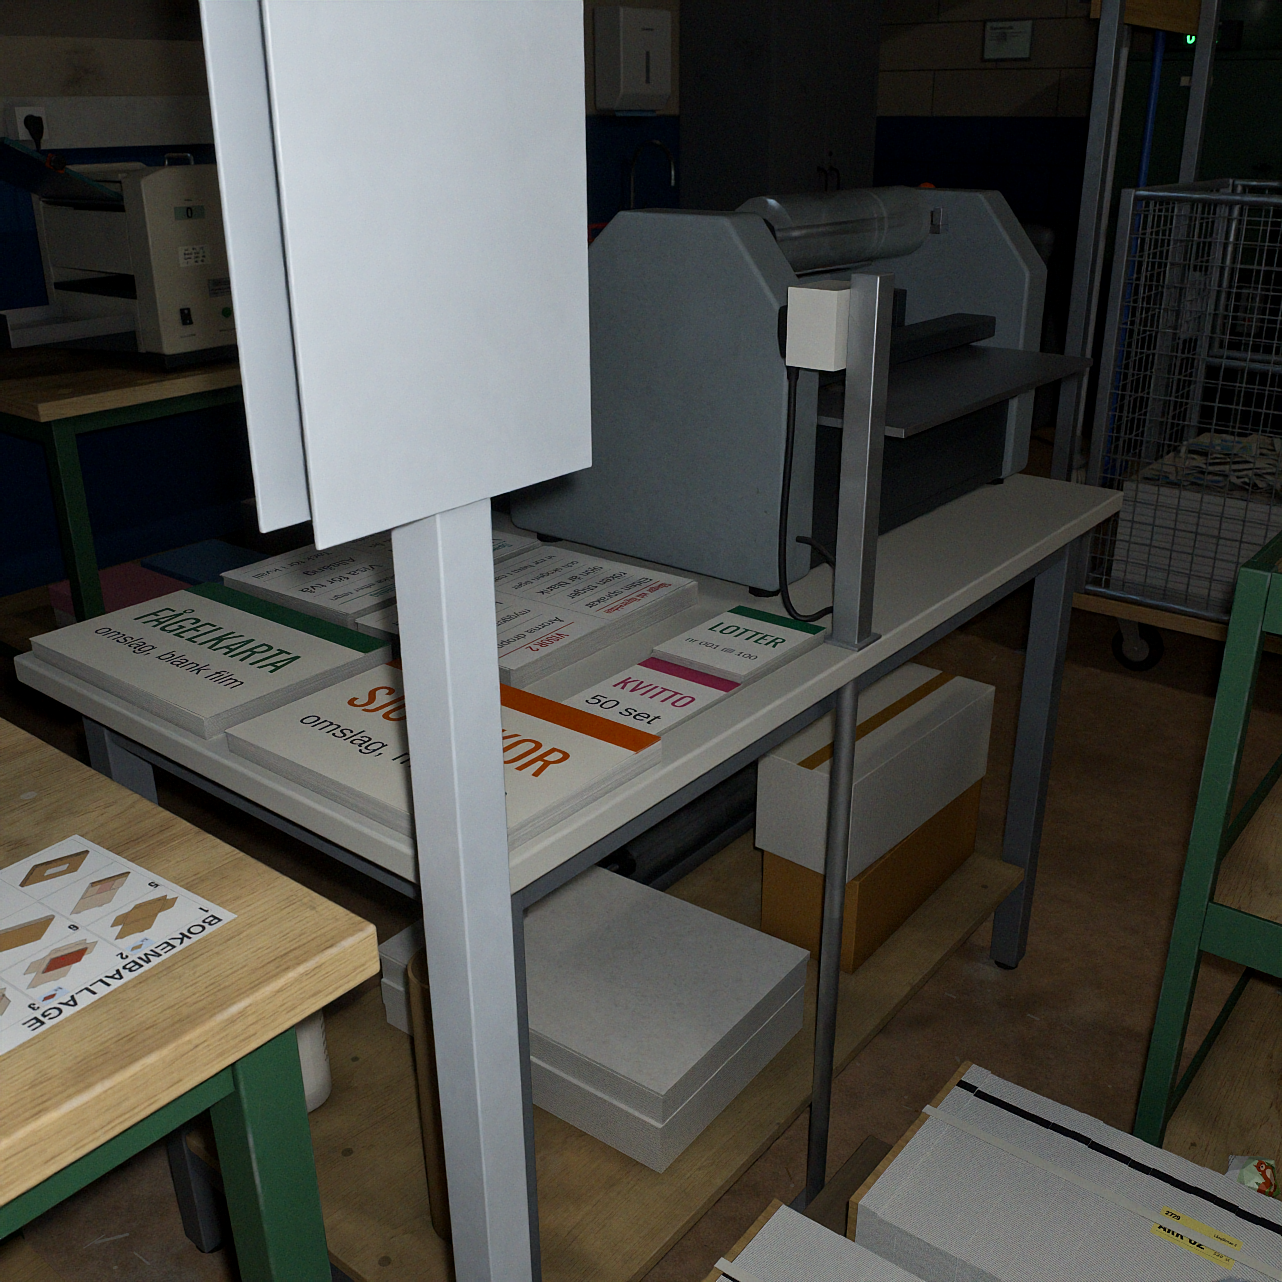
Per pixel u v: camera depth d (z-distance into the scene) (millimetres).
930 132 5910
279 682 1156
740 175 4855
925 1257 1176
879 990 1730
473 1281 903
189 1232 1562
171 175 2557
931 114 5884
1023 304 1716
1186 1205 1202
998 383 1518
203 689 1142
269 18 525
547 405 715
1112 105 2819
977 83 5705
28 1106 630
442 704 720
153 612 1321
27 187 2703
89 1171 705
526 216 667
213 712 1098
